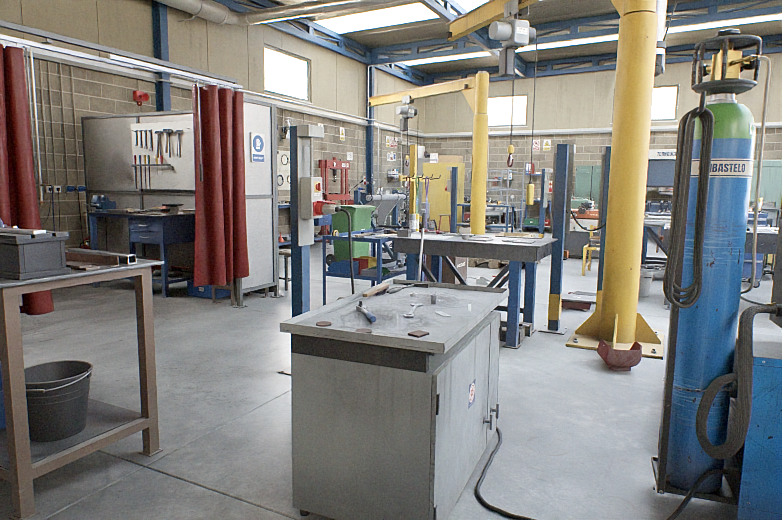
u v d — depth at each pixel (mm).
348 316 2196
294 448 2060
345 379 1938
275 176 5980
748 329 1916
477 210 10178
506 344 4355
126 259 2393
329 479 2013
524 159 15990
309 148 3556
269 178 5922
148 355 2505
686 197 1957
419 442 1853
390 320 2140
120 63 4328
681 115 14107
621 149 4257
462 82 10385
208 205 5043
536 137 15769
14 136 3660
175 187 6627
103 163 7238
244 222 5461
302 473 2059
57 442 2279
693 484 2100
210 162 5093
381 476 1927
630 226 4290
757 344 2070
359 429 1940
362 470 1955
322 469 2021
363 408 1923
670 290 1877
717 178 1952
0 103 3526
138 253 7126
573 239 9963
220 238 5061
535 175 15903
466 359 2150
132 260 2432
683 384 2086
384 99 12276
